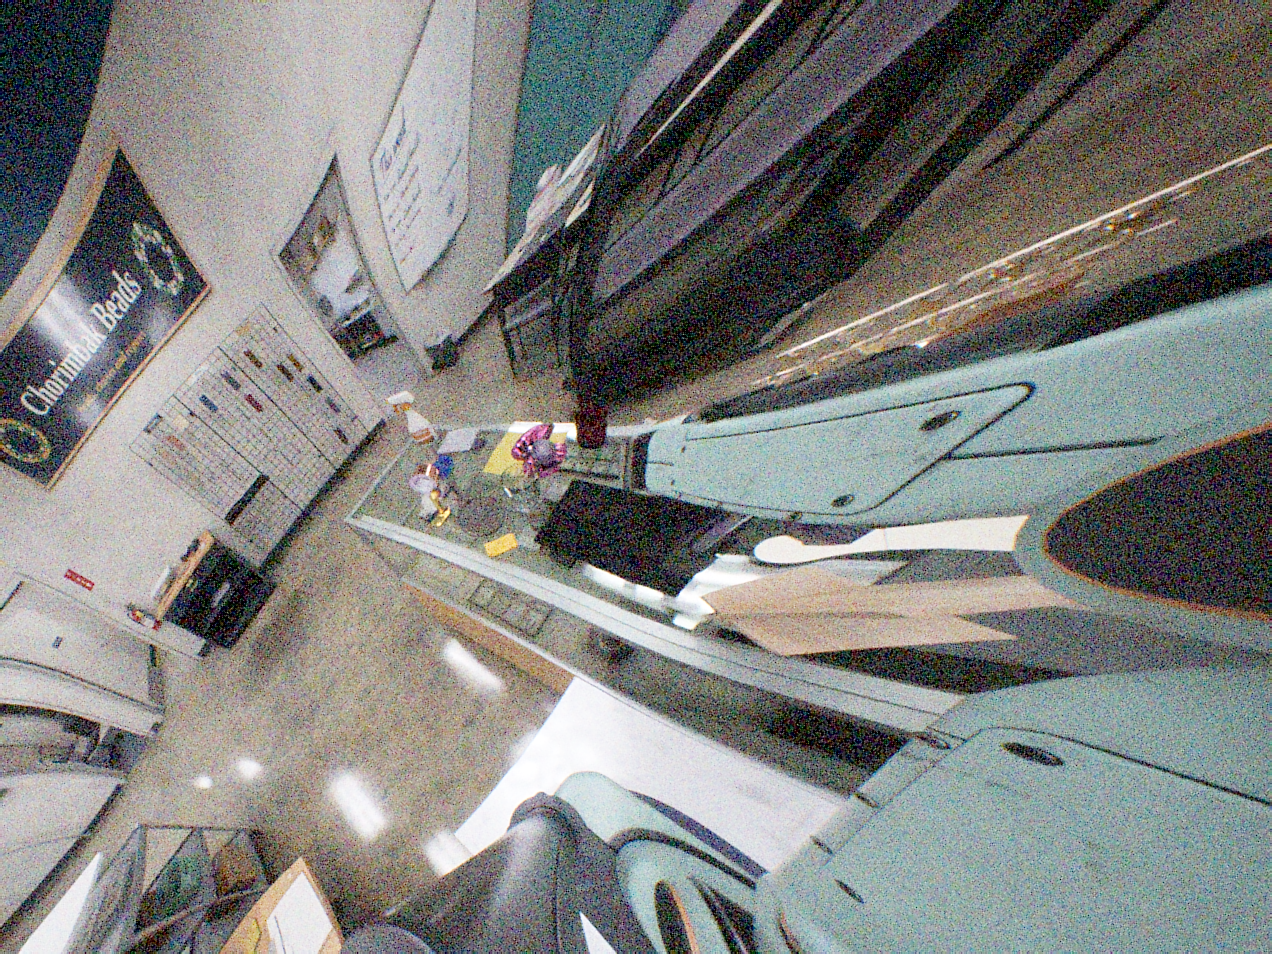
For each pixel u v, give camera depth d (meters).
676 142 1.918
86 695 2.797
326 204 4.499
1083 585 0.077
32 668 2.445
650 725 0.397
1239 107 1.151
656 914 0.195
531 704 1.264
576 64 2.695
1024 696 0.089
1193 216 1.065
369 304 5.317
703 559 0.246
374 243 2.552
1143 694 0.083
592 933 0.349
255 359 2.371
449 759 1.372
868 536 0.354
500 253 3.329
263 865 1.631
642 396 1.574
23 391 1.794
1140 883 0.088
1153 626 0.076
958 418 0.098
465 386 2.922
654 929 0.209
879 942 0.121
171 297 1.971
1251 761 0.080
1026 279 0.366
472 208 2.950
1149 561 0.072
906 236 1.340
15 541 2.037
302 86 2.076
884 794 0.107
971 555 0.454
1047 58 1.050
